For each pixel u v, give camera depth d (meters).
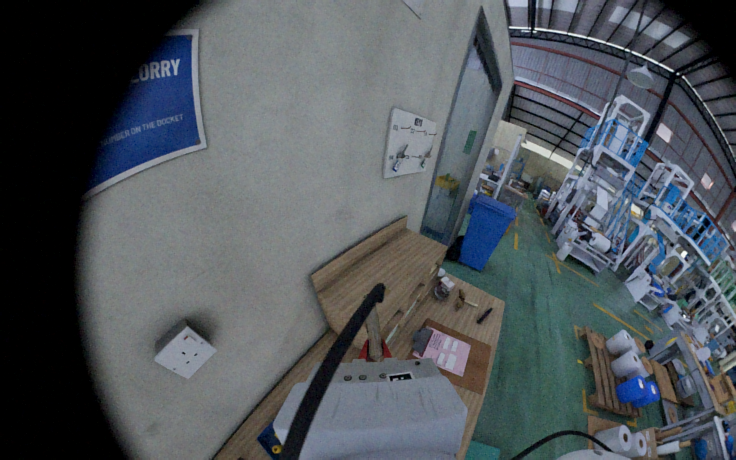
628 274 5.126
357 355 0.573
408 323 0.728
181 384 0.125
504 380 1.361
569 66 3.863
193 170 0.101
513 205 5.904
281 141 0.204
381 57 0.242
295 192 0.286
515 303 2.136
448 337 0.718
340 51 0.171
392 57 0.261
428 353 0.645
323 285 0.473
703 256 2.296
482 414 1.117
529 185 10.610
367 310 0.054
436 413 0.071
